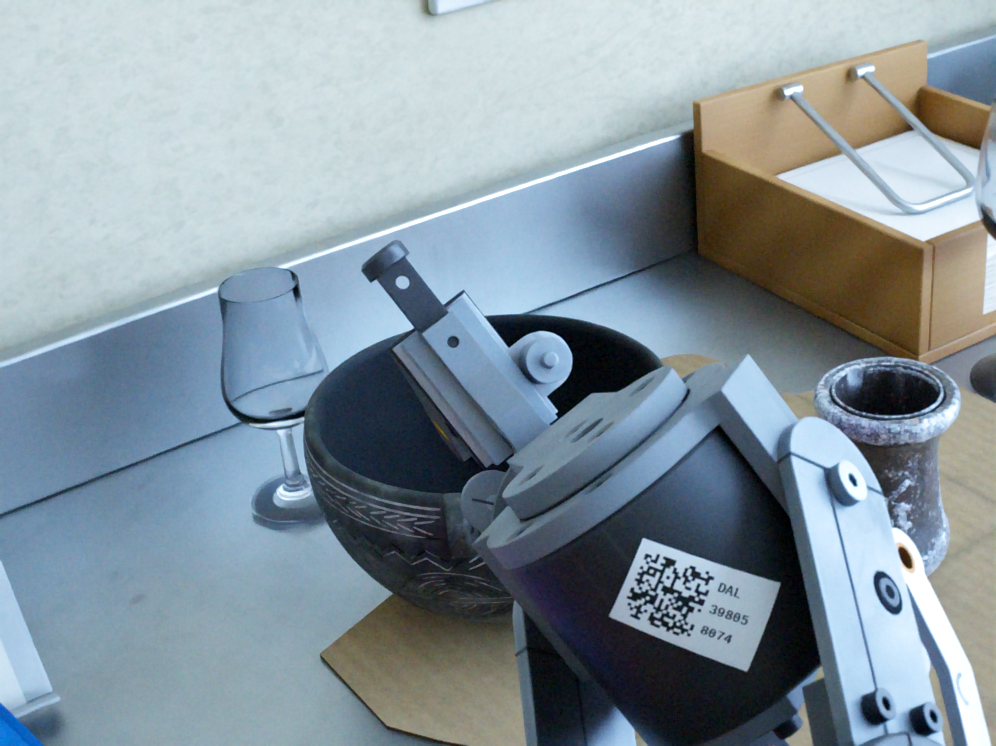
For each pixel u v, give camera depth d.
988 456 0.675
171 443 0.751
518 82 0.833
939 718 0.237
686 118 0.913
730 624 0.252
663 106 0.900
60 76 0.684
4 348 0.718
